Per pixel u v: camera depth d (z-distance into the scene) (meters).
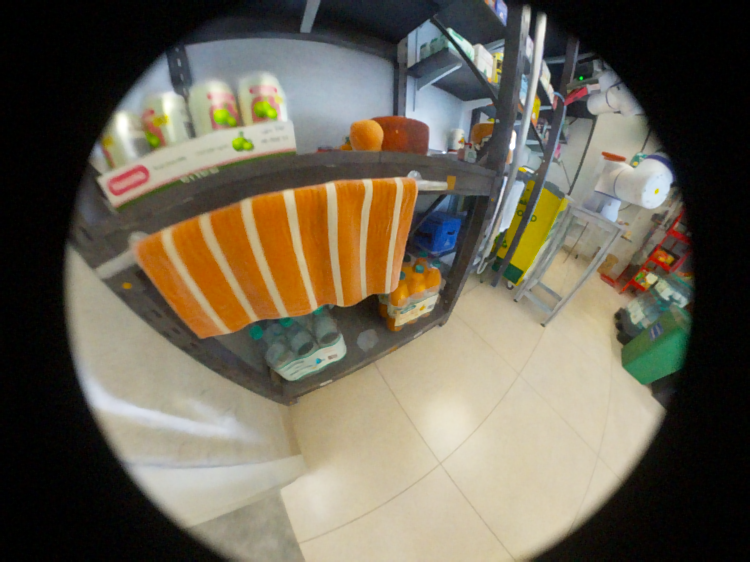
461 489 0.314
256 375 0.376
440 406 0.566
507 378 0.619
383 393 0.621
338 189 0.157
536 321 0.868
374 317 0.779
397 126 0.291
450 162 0.277
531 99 0.200
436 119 0.699
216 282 0.137
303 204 0.147
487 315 0.939
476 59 0.340
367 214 0.197
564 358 0.633
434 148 0.820
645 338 0.375
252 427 0.291
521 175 0.572
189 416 0.149
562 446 0.324
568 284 1.178
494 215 0.524
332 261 0.202
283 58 0.276
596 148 0.965
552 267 1.427
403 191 0.194
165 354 0.157
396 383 0.655
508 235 0.963
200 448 0.132
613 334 0.663
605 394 0.404
